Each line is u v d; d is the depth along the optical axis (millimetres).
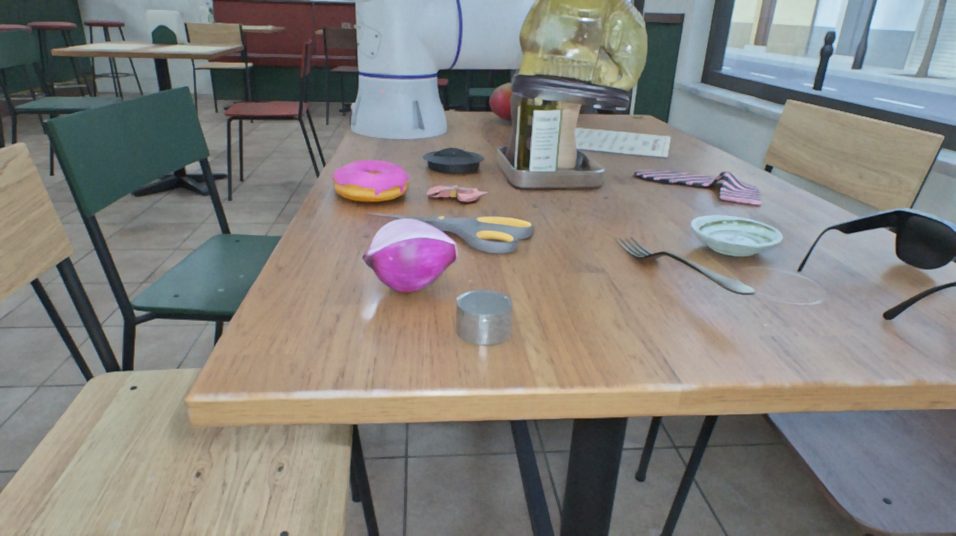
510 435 1511
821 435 839
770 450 1492
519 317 509
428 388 410
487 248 636
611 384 422
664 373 437
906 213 645
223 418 401
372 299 530
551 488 1348
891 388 439
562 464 1421
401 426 1529
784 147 1507
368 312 508
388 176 775
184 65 6570
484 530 1233
